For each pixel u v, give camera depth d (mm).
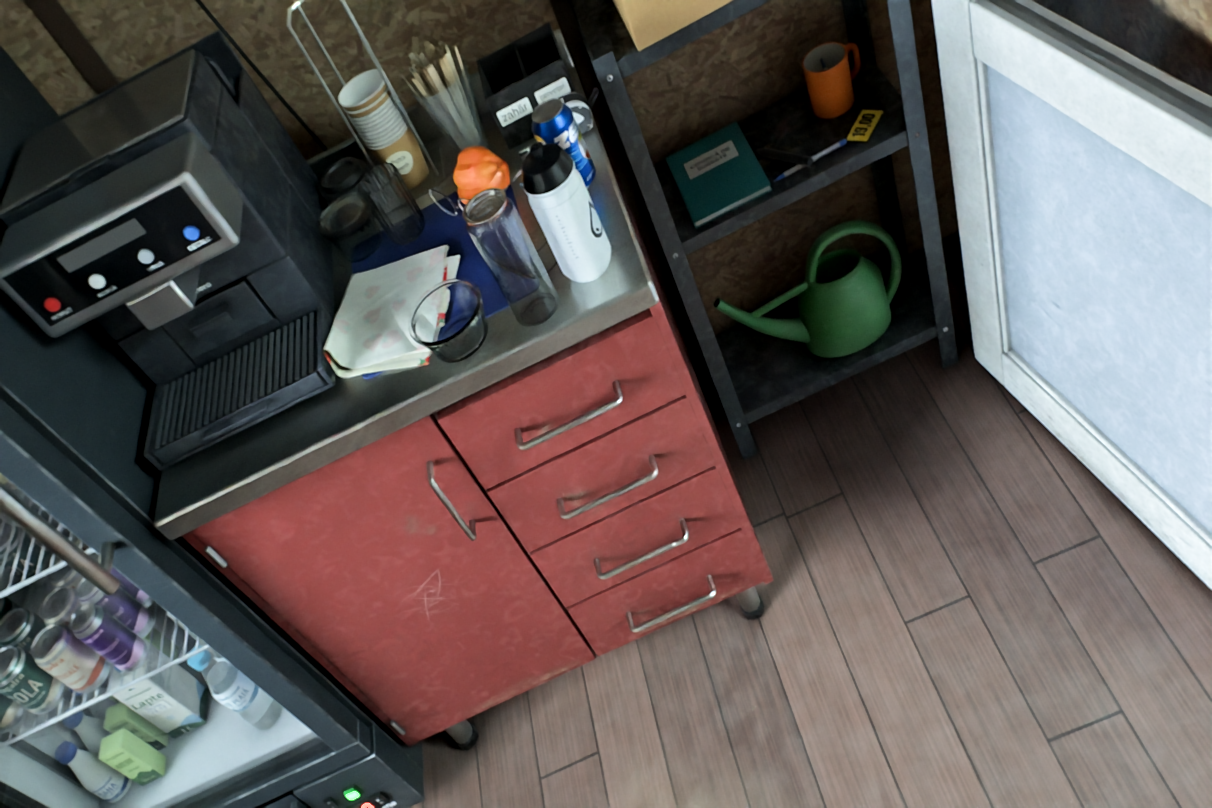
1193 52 1328
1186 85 1217
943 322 2047
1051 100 1403
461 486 1482
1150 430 1625
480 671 1786
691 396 1466
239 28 1652
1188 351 1421
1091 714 1627
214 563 1471
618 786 1849
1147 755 1564
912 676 1769
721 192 1805
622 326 1364
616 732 1914
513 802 1909
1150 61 1436
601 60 1530
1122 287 1496
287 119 1764
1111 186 1398
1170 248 1344
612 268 1329
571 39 1774
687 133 1949
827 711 1787
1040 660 1706
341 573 1544
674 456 1541
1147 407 1598
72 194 1266
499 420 1414
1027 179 1595
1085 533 1808
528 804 1895
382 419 1333
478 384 1330
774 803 1727
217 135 1321
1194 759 1538
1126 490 1767
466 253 1471
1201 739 1550
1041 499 1878
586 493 1551
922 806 1639
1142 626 1679
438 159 1659
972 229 1820
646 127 1922
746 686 1871
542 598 1694
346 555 1521
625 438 1493
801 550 1998
